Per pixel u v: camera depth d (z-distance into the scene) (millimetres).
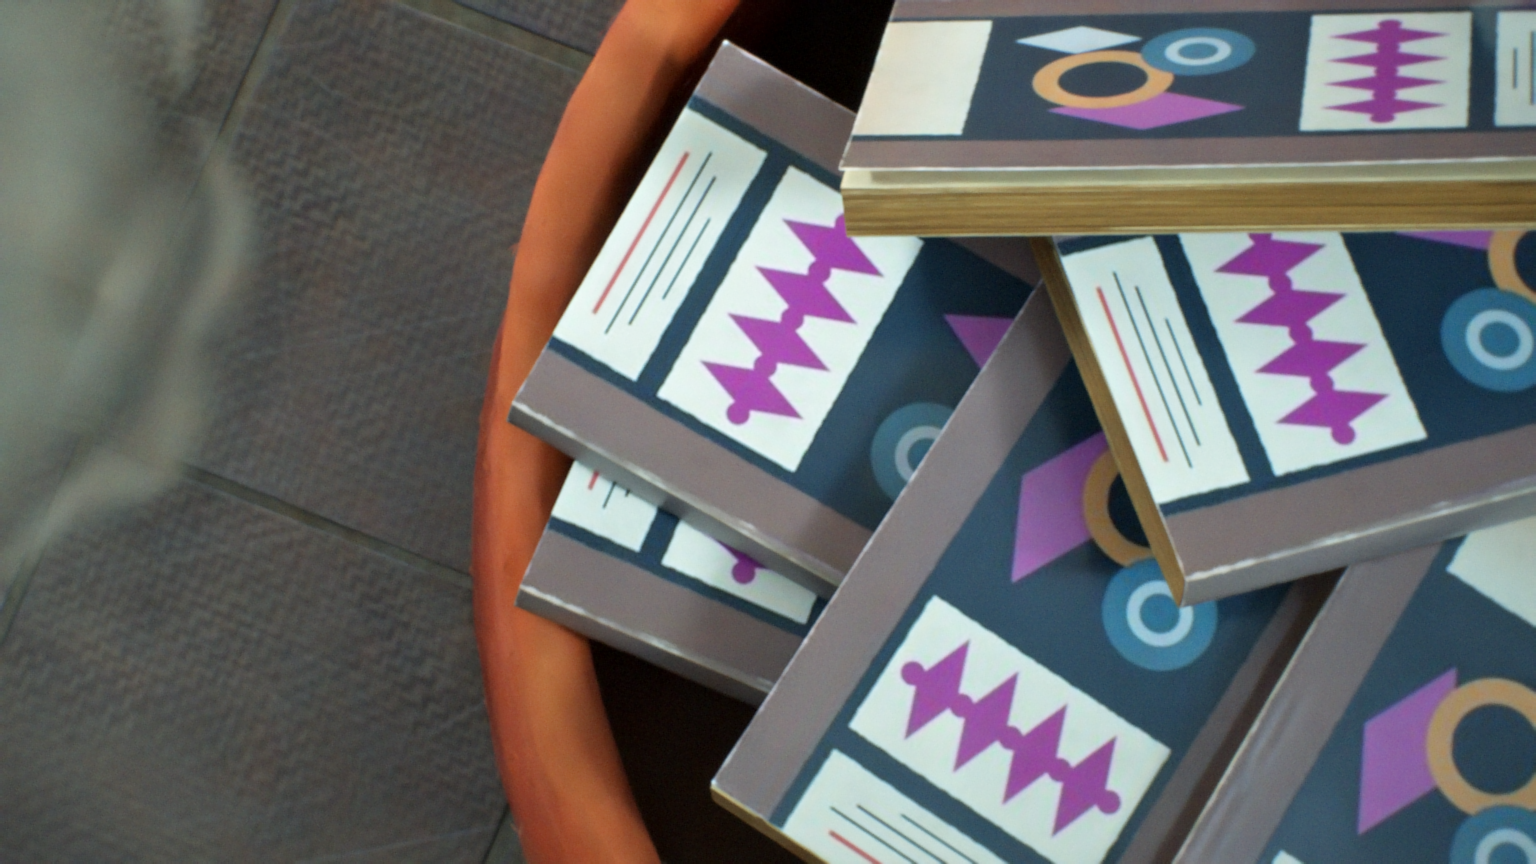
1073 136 1009
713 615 1054
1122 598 1033
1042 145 1006
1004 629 1028
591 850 1060
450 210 1228
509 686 1101
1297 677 1015
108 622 1200
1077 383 1042
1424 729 1018
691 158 1064
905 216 1007
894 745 1019
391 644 1198
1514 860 1015
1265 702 1029
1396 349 1021
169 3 1242
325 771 1190
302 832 1186
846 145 1068
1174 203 994
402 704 1195
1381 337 1022
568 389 1048
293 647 1198
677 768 1160
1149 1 1077
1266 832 1007
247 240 1226
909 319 1060
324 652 1198
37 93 1236
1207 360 1015
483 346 1218
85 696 1195
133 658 1198
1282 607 1036
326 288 1222
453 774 1190
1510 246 1037
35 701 1195
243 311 1221
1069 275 1021
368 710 1194
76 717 1194
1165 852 1021
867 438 1053
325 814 1188
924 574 1028
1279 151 991
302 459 1211
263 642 1199
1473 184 979
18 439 1213
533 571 1052
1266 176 989
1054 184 996
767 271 1060
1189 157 992
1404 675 1019
